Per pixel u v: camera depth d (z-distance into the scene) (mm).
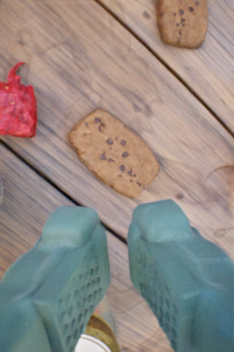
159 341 269
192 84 260
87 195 242
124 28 241
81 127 225
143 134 251
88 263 82
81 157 227
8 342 54
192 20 241
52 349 67
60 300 65
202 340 63
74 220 86
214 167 270
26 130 200
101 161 230
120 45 241
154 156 243
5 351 52
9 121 196
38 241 93
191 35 242
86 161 228
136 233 89
